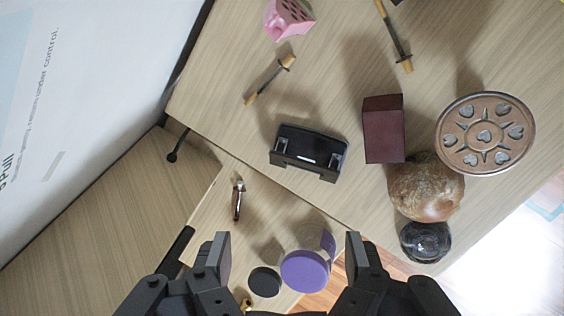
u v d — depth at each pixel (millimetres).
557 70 566
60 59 341
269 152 649
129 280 559
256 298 944
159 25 521
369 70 618
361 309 171
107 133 574
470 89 600
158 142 764
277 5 526
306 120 674
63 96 383
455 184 618
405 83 615
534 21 546
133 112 629
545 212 1579
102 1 350
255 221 849
